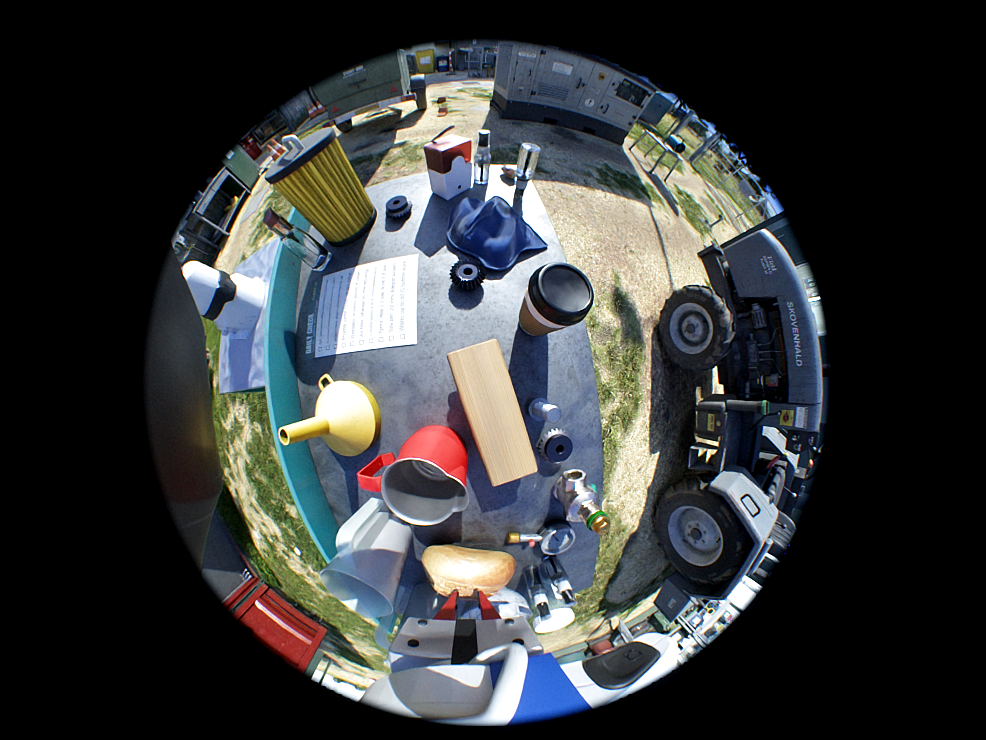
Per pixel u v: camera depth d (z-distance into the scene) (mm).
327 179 119
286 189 93
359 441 215
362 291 244
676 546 794
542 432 259
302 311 238
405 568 244
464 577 177
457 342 253
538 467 258
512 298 258
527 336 259
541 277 150
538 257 261
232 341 271
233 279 185
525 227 247
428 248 251
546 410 194
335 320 241
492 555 217
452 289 253
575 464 262
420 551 247
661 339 1117
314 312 238
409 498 177
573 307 152
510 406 196
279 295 193
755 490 365
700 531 641
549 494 259
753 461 522
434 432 211
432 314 251
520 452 196
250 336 279
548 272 153
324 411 187
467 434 253
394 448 247
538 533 250
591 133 1181
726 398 701
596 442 264
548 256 262
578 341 263
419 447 175
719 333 627
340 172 127
